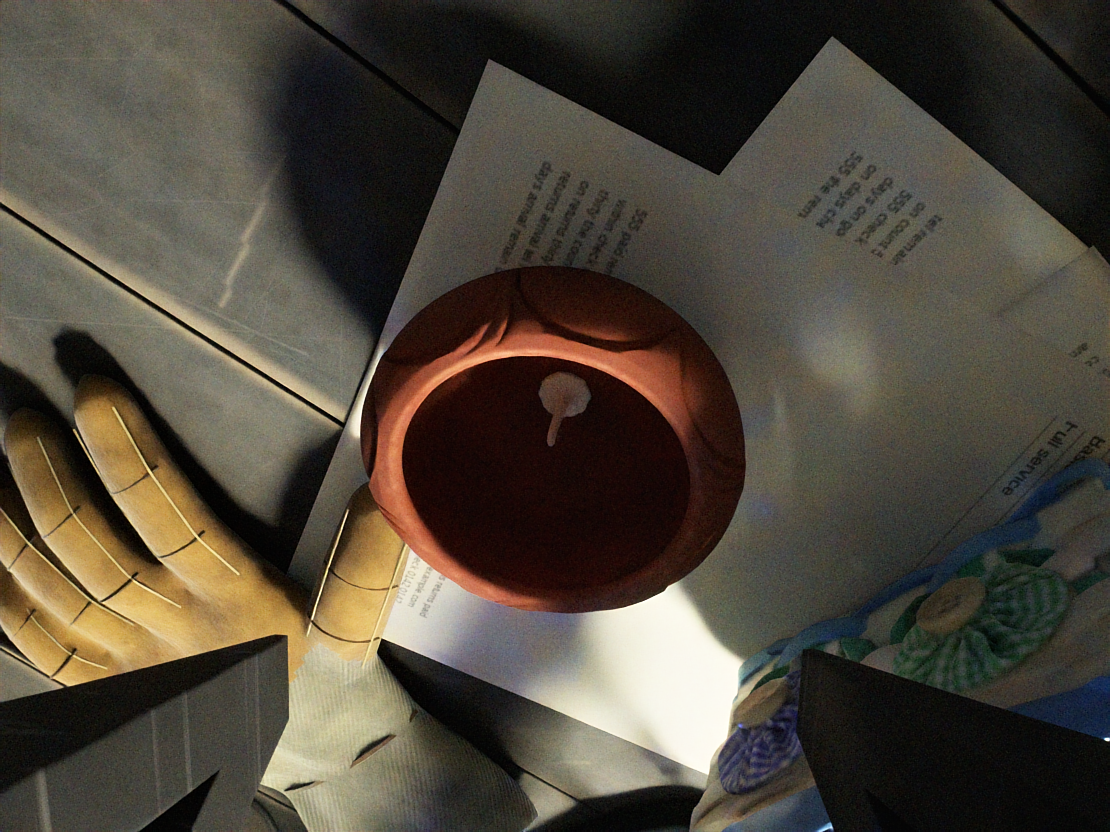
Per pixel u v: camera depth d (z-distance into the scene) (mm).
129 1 232
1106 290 240
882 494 283
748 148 232
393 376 221
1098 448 265
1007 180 228
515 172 243
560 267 223
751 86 225
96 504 303
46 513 297
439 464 269
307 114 242
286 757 354
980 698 204
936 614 225
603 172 240
